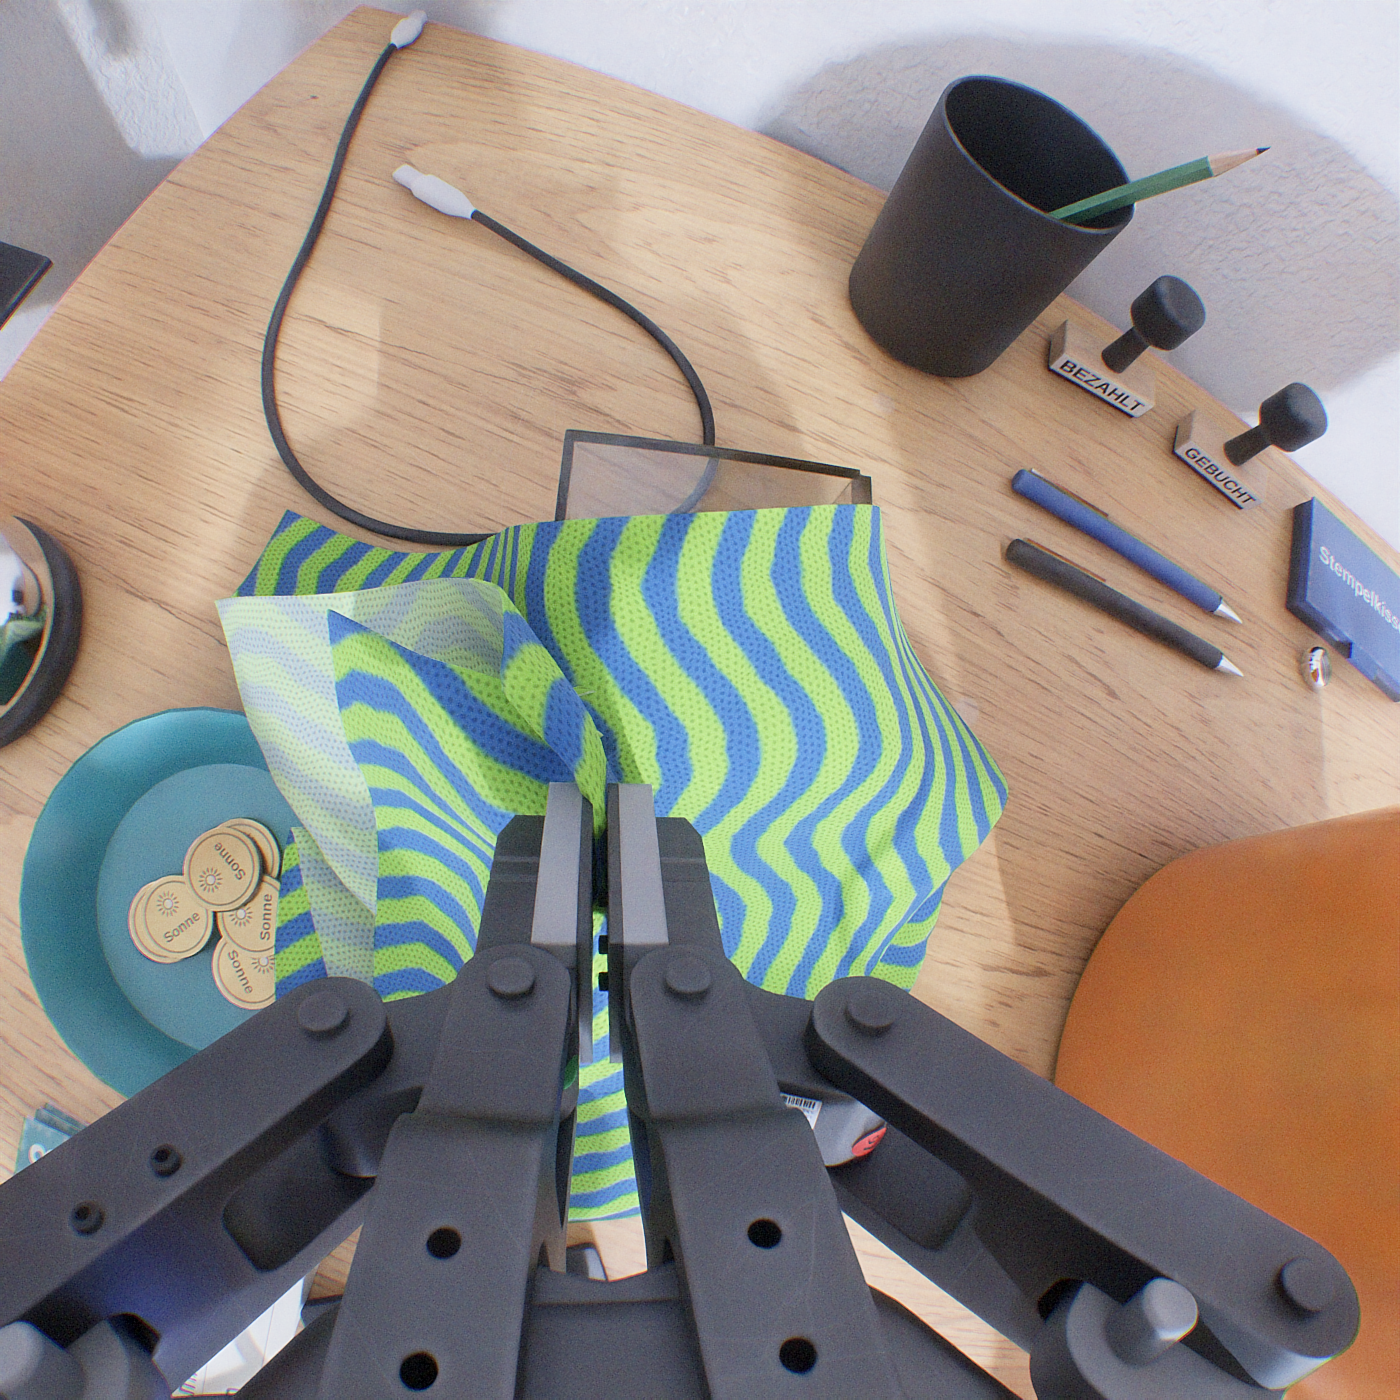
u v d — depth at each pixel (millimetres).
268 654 176
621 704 157
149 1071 171
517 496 245
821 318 287
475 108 275
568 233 270
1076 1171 54
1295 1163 130
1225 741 293
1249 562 319
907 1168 74
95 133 326
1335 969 145
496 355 253
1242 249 272
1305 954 157
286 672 175
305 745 174
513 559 170
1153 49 211
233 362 231
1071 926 260
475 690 122
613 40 293
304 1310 174
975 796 209
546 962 74
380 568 228
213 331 232
